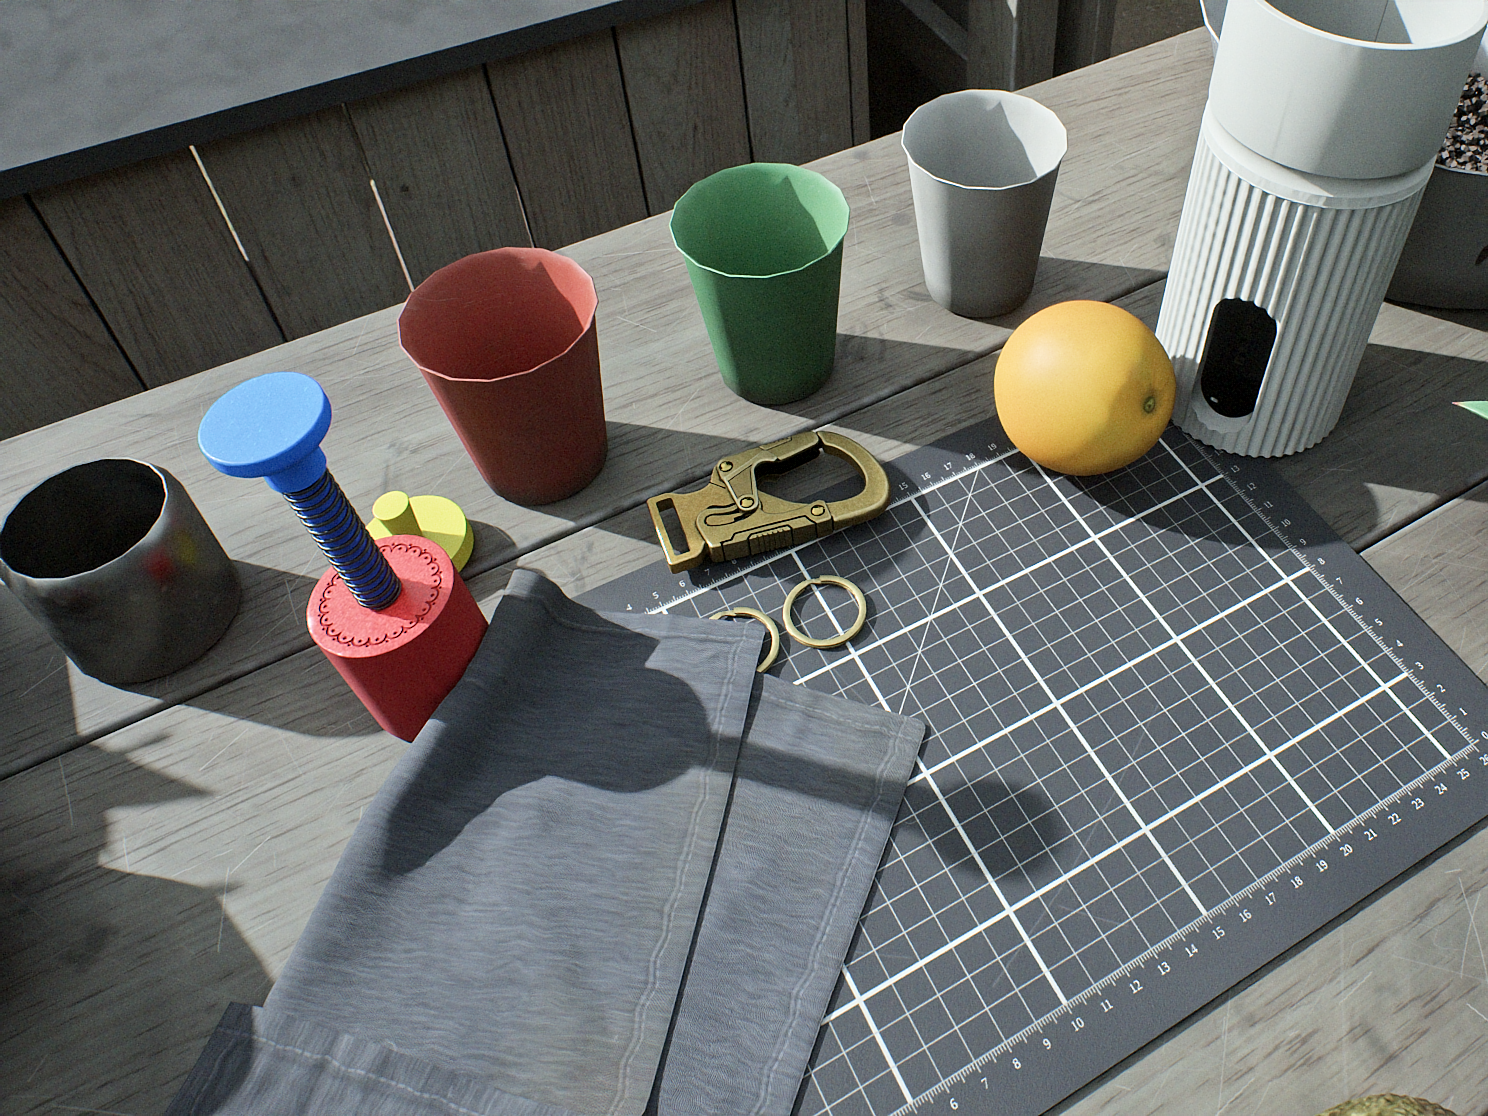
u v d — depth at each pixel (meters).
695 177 1.208
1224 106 0.428
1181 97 0.682
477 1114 0.341
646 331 0.554
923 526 0.481
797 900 0.383
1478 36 0.394
